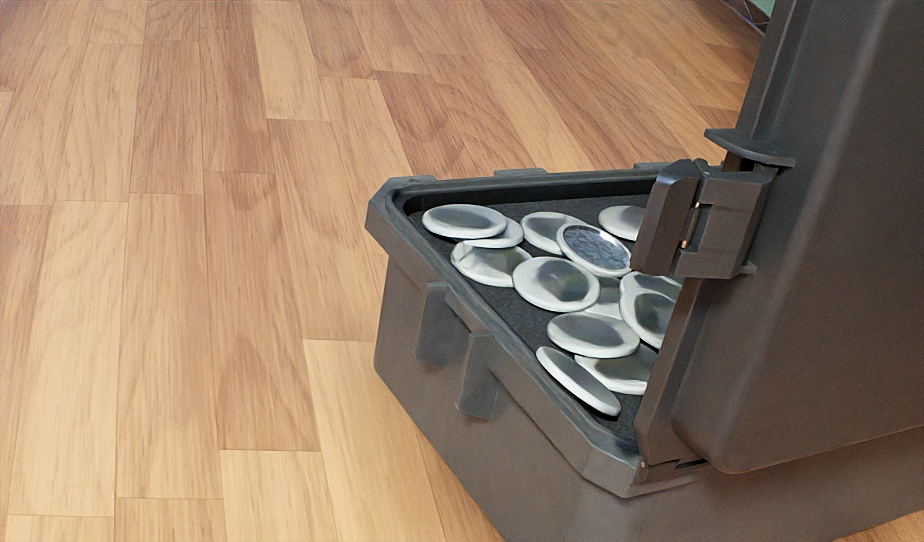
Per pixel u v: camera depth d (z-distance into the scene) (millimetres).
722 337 562
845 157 487
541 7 1726
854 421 631
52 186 1038
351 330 934
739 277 544
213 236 1012
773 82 488
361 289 984
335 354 904
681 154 1352
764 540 776
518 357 700
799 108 491
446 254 803
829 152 485
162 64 1306
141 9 1450
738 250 505
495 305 762
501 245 808
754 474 717
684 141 1387
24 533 696
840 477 776
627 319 748
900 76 471
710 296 560
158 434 794
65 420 786
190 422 810
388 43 1474
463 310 738
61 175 1057
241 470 781
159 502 742
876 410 636
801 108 490
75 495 732
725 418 573
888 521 865
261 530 740
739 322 550
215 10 1482
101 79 1248
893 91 475
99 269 941
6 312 872
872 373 609
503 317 752
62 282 917
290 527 747
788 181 506
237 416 825
